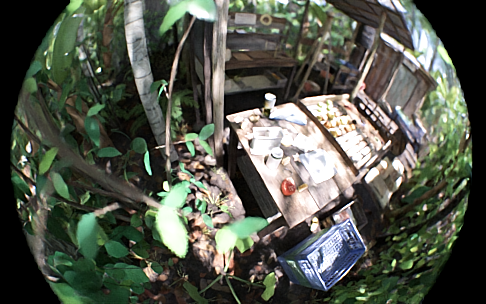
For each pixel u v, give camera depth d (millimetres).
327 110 1358
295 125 1120
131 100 1865
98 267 365
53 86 274
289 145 977
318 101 1366
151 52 2912
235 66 1841
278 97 2769
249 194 1659
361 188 1791
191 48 1236
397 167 1506
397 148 2166
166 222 259
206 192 1527
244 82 2458
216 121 1252
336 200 1673
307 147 983
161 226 247
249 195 1652
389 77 2804
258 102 2602
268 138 827
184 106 2389
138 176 1318
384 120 3154
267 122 1103
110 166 1296
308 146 986
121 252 481
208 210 1450
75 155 101
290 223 710
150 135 1630
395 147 2217
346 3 1299
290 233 1435
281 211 746
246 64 1876
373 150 1127
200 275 1018
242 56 1899
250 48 2186
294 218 726
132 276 442
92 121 293
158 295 802
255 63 1871
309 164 907
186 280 943
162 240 777
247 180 1431
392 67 2485
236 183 1720
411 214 893
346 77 2909
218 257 1161
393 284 352
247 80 2511
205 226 1317
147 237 1060
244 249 698
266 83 2512
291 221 717
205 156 1884
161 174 1432
